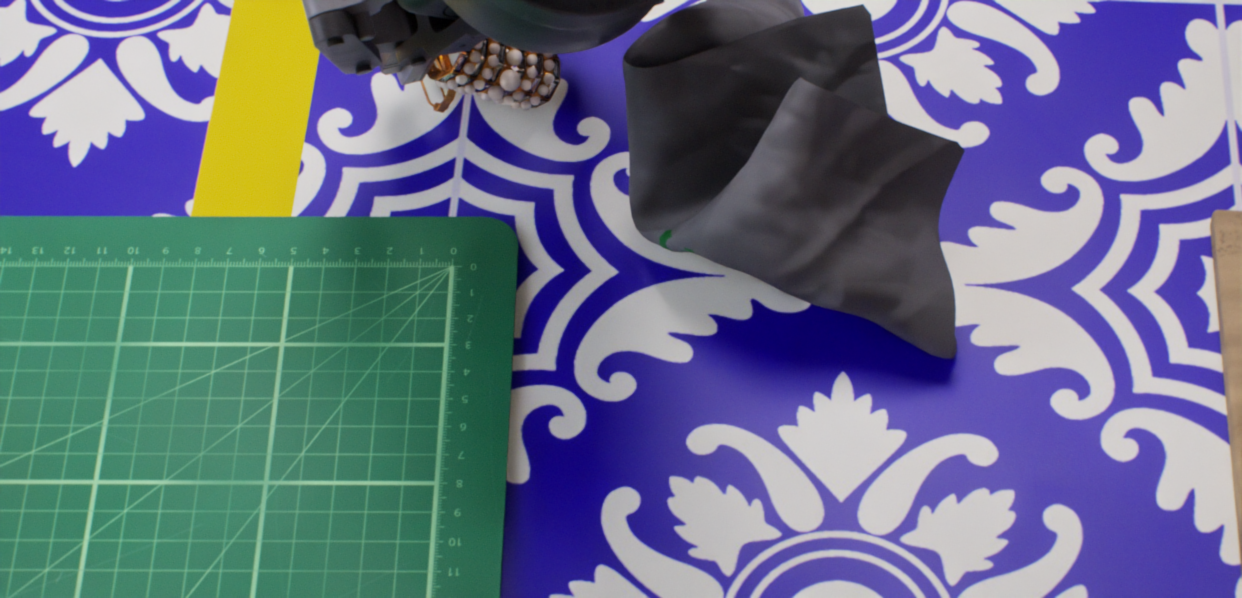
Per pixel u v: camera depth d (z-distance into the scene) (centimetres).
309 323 81.8
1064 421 79.4
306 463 78.7
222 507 77.8
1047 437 79.1
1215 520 77.2
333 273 82.9
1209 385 80.1
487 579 76.1
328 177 85.6
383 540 77.0
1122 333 81.3
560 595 76.1
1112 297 82.2
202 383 80.5
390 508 77.7
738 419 79.6
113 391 80.4
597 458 78.9
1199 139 86.0
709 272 83.0
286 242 83.7
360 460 78.7
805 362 80.9
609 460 78.8
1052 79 87.6
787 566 76.5
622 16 70.8
